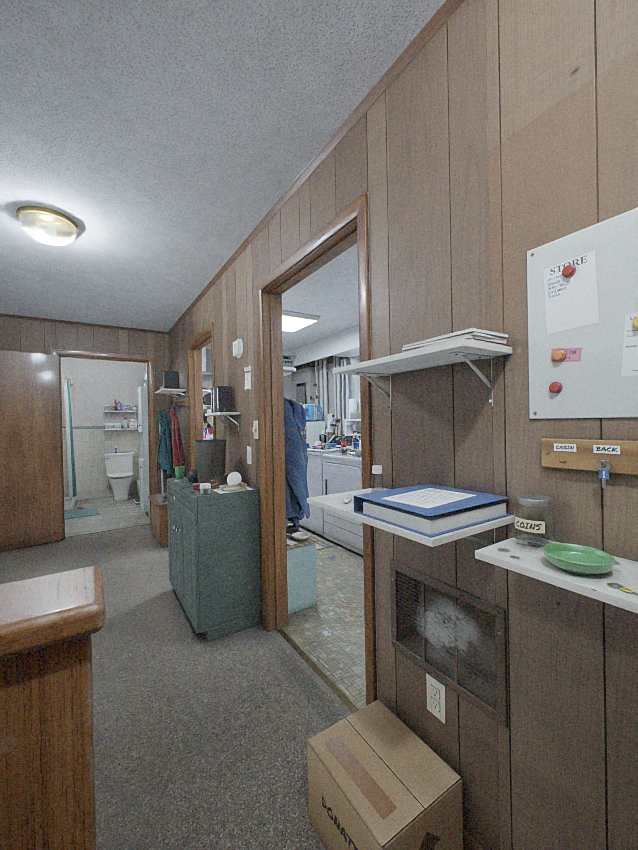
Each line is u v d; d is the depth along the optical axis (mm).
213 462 2326
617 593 574
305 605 2425
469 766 1017
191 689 1706
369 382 1338
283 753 1367
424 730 1154
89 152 1543
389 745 1110
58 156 1562
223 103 1319
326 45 1122
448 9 1017
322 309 3770
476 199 966
